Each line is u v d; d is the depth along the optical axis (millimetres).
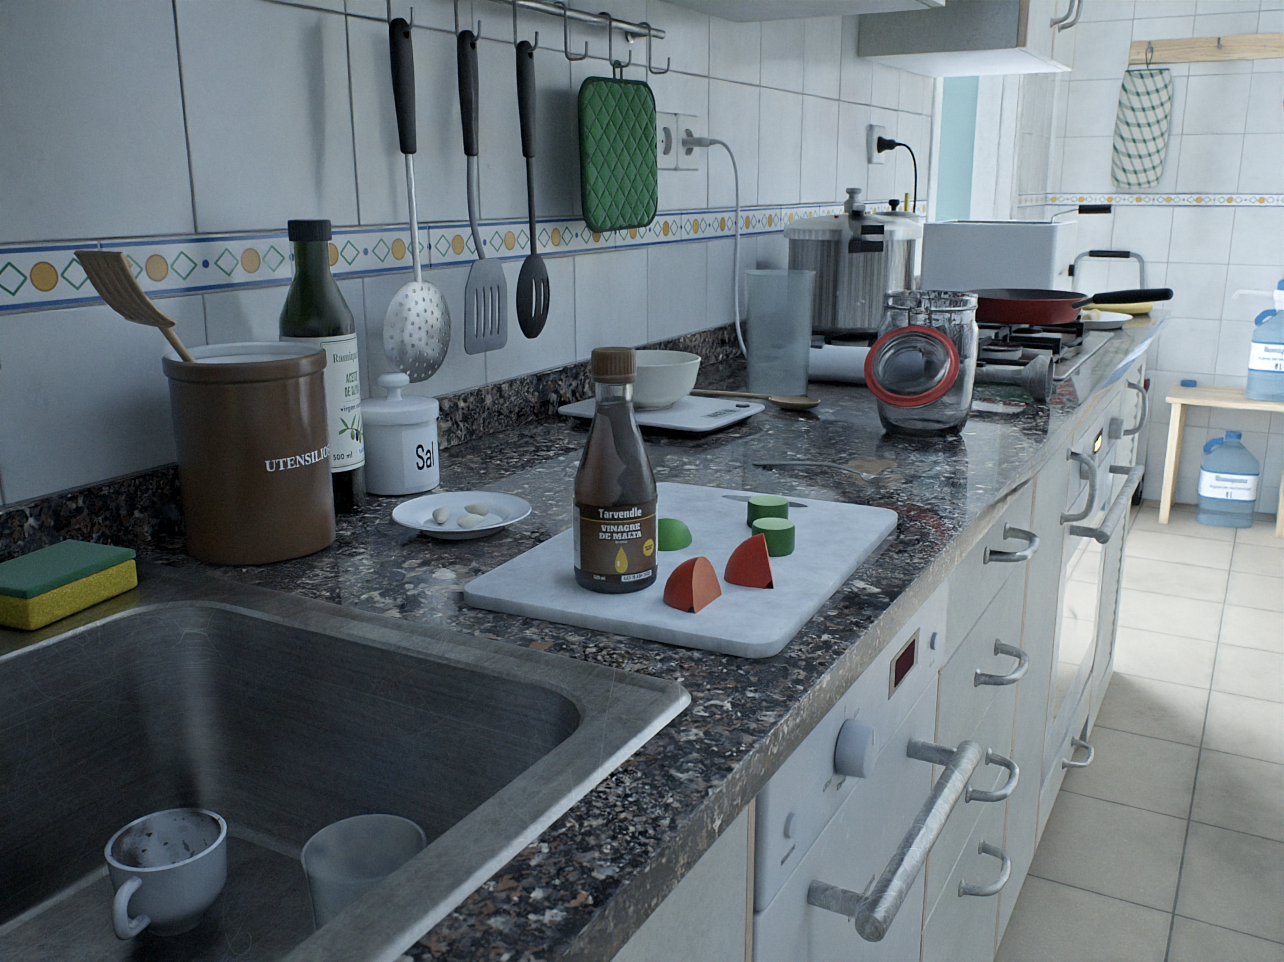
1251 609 3261
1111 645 2702
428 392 1268
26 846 740
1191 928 1872
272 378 866
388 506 1061
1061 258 2545
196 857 704
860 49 2334
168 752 825
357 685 756
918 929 1158
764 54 1941
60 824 760
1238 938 1847
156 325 836
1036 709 1721
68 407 888
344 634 758
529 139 1270
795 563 866
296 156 1060
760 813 709
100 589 809
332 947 446
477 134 1190
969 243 2563
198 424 870
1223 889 1974
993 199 3795
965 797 1304
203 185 973
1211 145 4028
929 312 1270
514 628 770
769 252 2061
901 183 2705
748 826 697
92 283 809
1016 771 1352
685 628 740
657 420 1351
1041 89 4006
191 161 960
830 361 1669
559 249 1461
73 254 875
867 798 925
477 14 1264
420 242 1224
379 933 451
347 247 1130
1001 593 1352
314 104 1072
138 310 815
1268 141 3942
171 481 966
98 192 888
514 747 699
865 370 1271
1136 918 1897
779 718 640
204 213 977
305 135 1066
